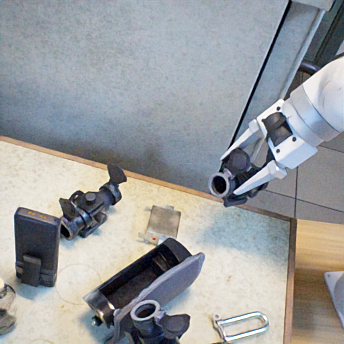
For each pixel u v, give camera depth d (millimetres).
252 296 770
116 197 789
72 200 770
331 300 969
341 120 593
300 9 743
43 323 689
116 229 801
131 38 798
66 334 685
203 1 731
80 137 977
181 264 674
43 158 862
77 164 867
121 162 1004
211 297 757
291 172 2192
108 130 949
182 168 982
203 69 813
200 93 847
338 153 2317
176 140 933
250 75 804
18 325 681
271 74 831
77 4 774
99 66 849
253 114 896
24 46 850
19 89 920
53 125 968
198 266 697
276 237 847
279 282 794
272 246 834
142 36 792
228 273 788
